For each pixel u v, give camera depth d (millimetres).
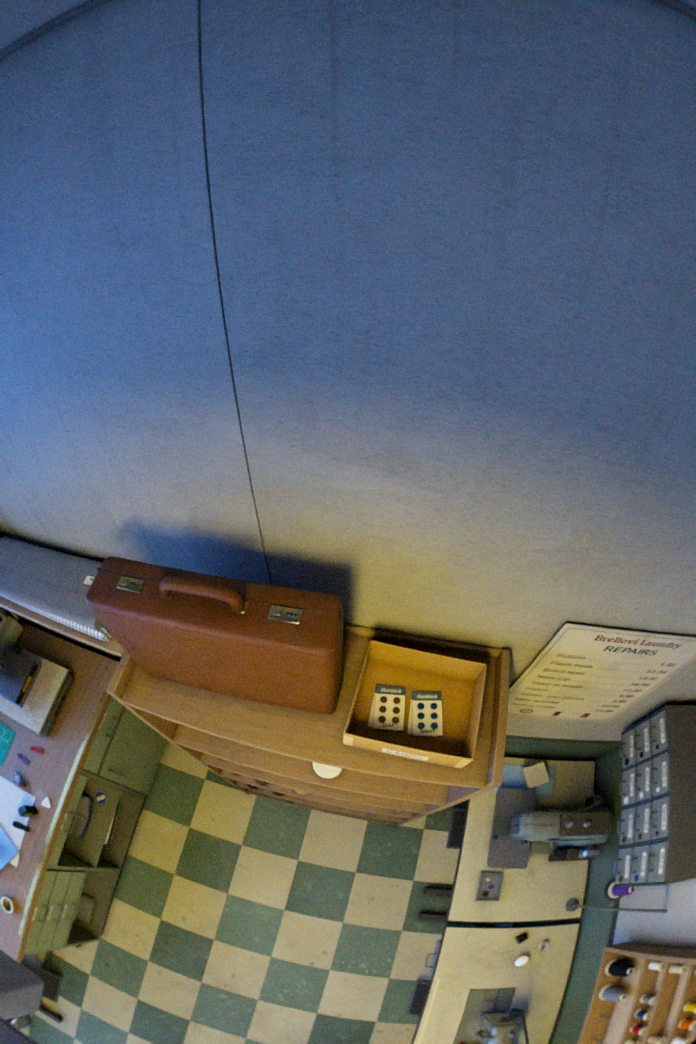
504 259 375
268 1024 1127
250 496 726
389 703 855
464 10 186
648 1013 369
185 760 2188
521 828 1123
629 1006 471
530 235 349
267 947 1478
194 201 385
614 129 237
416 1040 733
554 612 784
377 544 746
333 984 1332
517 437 530
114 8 186
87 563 992
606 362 423
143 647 747
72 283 479
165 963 1335
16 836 1092
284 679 718
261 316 484
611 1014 501
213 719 832
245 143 330
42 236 425
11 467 838
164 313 500
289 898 1685
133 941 1398
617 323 385
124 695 852
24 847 1070
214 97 290
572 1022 624
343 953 1467
